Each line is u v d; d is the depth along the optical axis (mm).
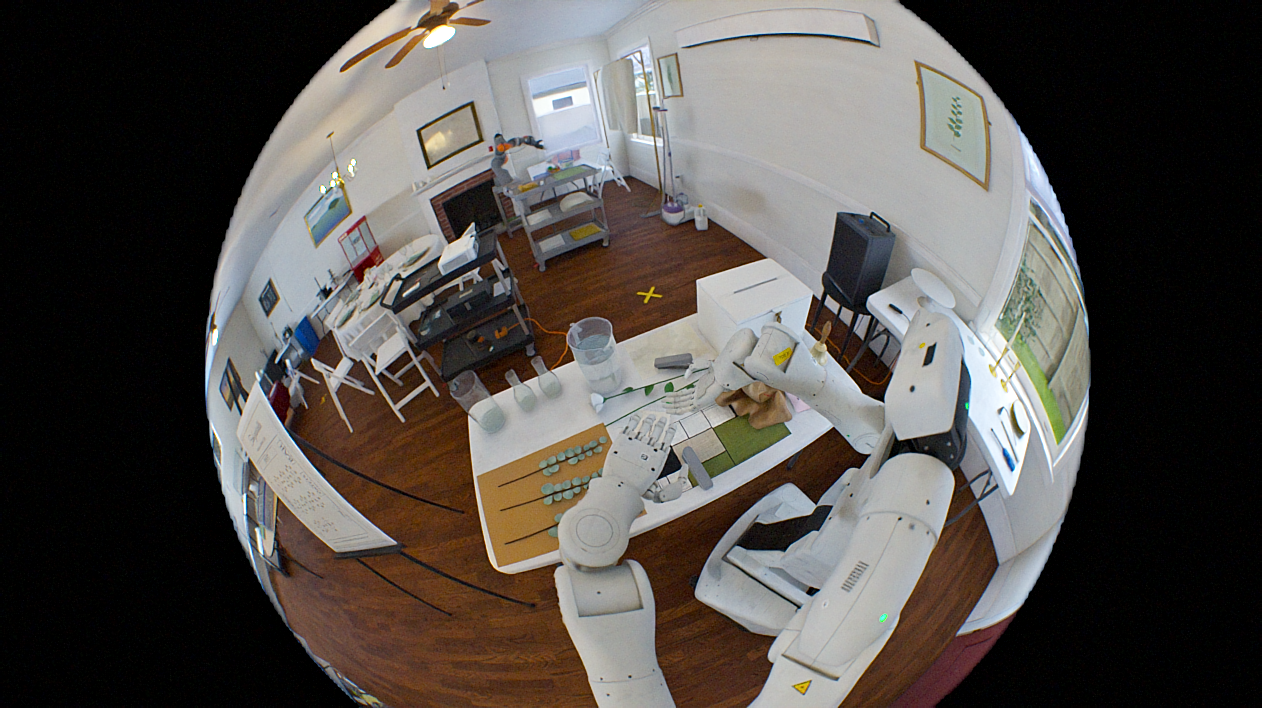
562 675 848
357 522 489
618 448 434
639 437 468
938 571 768
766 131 1793
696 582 1029
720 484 744
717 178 2772
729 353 616
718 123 2230
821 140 1390
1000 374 697
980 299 794
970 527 816
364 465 1692
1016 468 406
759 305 842
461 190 3529
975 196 552
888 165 1033
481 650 895
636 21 1893
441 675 682
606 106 3270
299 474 335
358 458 1739
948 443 161
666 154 3448
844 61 724
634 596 263
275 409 1484
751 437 813
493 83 2692
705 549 1258
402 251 2576
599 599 252
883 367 1726
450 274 1482
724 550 976
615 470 405
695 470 741
